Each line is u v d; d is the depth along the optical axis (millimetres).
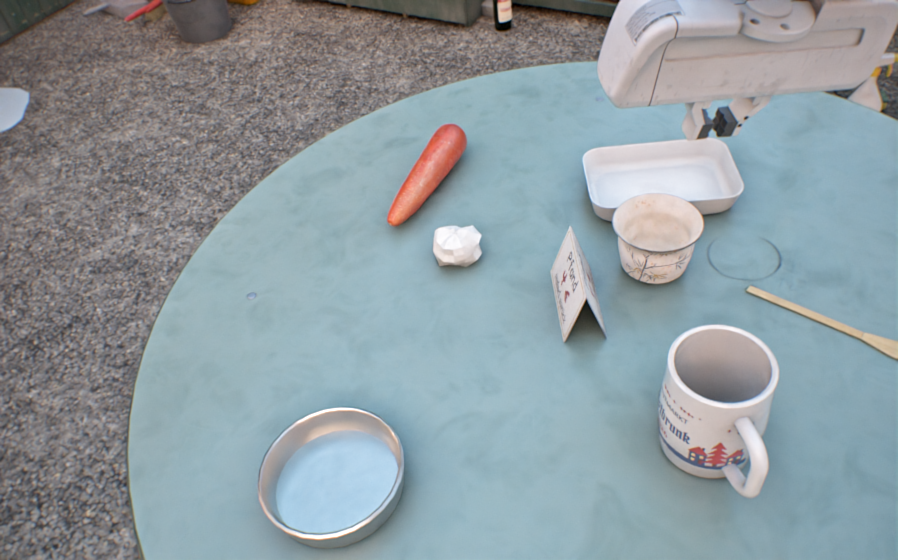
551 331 670
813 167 785
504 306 697
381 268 751
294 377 666
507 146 870
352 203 829
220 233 818
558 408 613
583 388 624
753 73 511
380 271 748
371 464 589
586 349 652
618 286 699
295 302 731
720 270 699
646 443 582
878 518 521
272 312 725
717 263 705
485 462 586
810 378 606
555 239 753
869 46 513
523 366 646
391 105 959
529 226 770
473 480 576
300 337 698
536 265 730
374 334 691
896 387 592
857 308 650
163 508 589
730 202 735
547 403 617
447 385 641
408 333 687
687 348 543
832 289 668
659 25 457
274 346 694
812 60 513
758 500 540
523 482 570
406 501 570
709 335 538
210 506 585
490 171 841
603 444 585
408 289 726
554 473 572
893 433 564
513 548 535
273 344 696
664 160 808
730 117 564
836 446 562
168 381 679
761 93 529
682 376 571
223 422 640
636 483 559
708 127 560
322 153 902
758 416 500
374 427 599
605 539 532
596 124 881
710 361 562
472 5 3140
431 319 696
